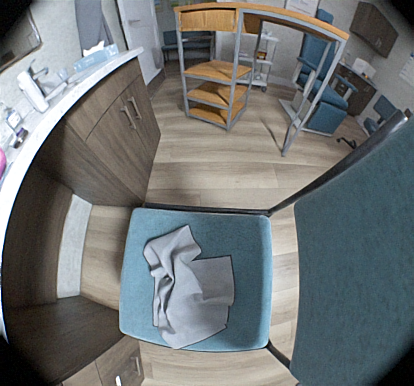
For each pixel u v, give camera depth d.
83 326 0.244
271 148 1.099
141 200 0.716
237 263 0.304
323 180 0.212
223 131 1.174
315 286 0.145
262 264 0.302
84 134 0.286
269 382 0.271
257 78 1.577
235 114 1.207
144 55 1.058
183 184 0.919
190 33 1.983
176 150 1.059
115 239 0.724
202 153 1.047
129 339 0.321
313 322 0.115
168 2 1.242
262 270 0.295
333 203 0.154
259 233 0.339
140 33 0.816
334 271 0.123
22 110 0.190
